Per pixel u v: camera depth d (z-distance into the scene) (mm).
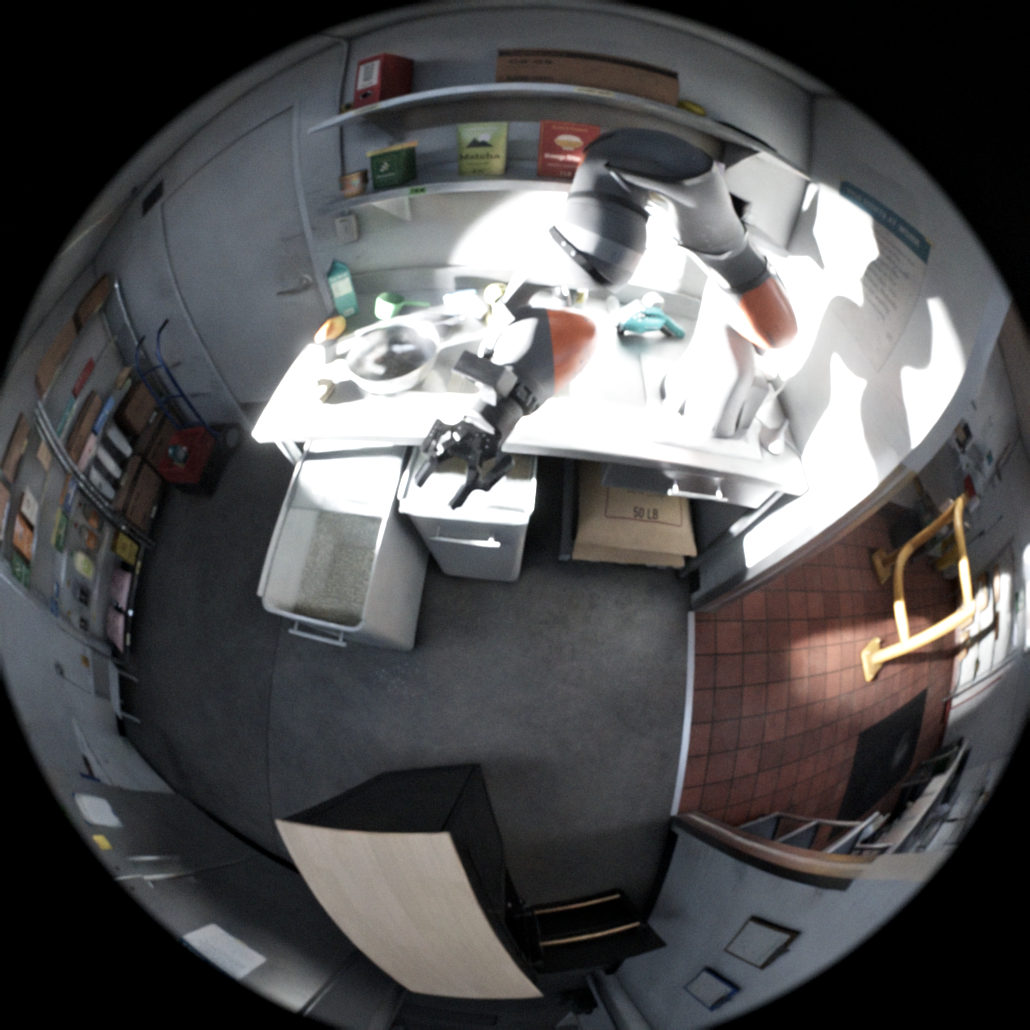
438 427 544
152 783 668
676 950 390
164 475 1512
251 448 1905
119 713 802
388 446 1064
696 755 1309
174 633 1381
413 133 505
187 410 1698
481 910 397
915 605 1561
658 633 1550
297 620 916
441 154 614
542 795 1248
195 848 374
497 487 1293
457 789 842
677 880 847
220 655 1382
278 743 1242
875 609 1572
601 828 1173
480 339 987
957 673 1026
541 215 851
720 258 426
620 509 1281
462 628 1540
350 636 1093
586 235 375
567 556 1481
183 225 427
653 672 1478
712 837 823
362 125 405
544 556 1684
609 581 1645
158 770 891
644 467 900
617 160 283
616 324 1039
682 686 1449
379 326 1022
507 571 1376
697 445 838
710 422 820
